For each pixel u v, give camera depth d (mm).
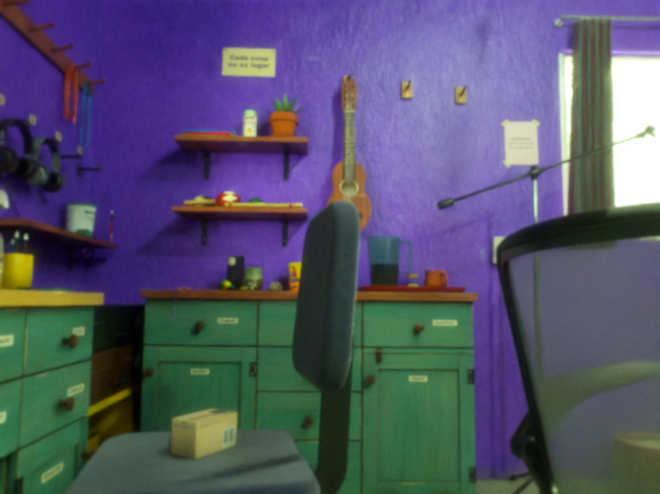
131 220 2456
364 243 2472
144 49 2529
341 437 1125
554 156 2531
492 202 2504
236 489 888
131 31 2535
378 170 2504
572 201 2466
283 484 910
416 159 2513
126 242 2446
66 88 2163
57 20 2140
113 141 2486
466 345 2004
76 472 1339
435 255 2475
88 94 2395
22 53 1888
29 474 1112
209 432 1073
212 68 2529
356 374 1985
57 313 1225
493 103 2547
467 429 1976
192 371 1979
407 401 1988
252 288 2192
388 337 1999
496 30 2580
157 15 2545
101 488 874
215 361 1977
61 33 2175
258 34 2549
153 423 1951
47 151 2073
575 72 2489
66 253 2243
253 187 2483
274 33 2551
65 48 2053
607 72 2484
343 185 2463
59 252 2182
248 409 1964
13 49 1832
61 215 2195
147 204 2464
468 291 2464
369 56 2553
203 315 1990
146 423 1951
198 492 874
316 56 2546
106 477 928
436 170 2511
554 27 2588
